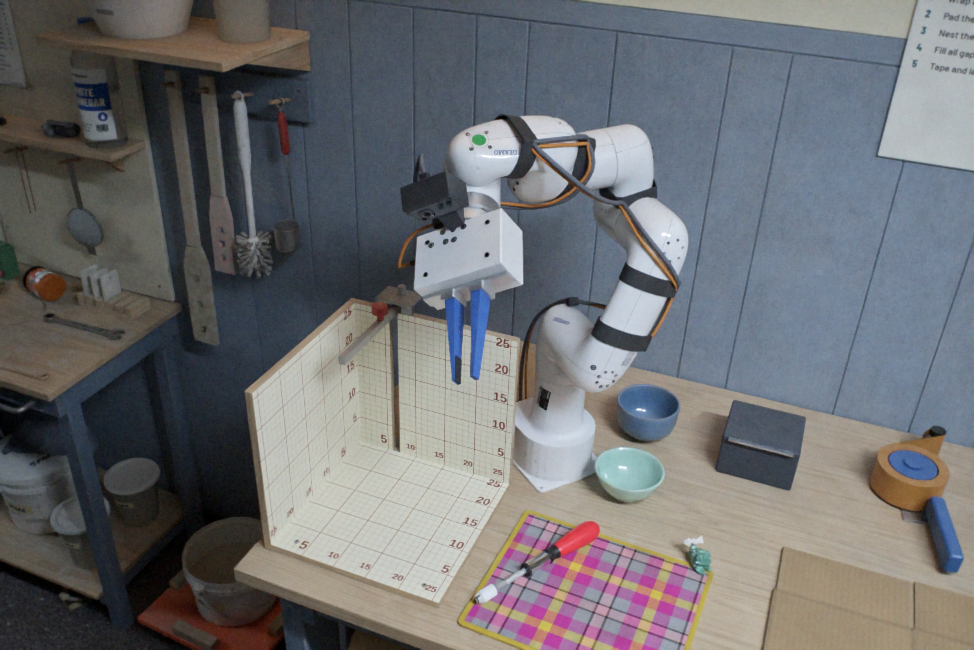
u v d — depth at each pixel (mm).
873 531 1329
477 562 1249
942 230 1374
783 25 1325
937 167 1335
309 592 1191
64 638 2169
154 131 1887
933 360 1475
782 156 1415
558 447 1360
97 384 1914
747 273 1533
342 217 1803
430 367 1327
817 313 1515
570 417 1362
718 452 1482
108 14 1508
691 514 1349
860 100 1333
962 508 1380
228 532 2222
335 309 1925
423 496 1346
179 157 1819
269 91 1704
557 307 1314
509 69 1522
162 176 1938
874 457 1484
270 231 1893
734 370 1626
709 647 1134
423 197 1028
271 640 2085
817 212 1435
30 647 2142
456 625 1152
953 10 1227
